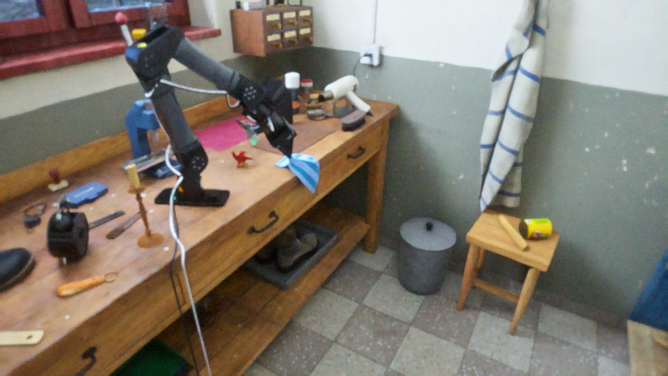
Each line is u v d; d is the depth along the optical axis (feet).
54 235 2.452
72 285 2.361
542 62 4.431
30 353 1.968
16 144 3.320
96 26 4.071
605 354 5.179
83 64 3.653
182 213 3.173
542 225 5.004
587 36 4.313
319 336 5.453
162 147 4.331
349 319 5.737
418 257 5.764
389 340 5.407
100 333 2.451
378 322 5.687
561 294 5.827
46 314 2.204
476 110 5.338
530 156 5.217
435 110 5.642
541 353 5.212
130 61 2.639
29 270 2.527
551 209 5.372
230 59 5.319
